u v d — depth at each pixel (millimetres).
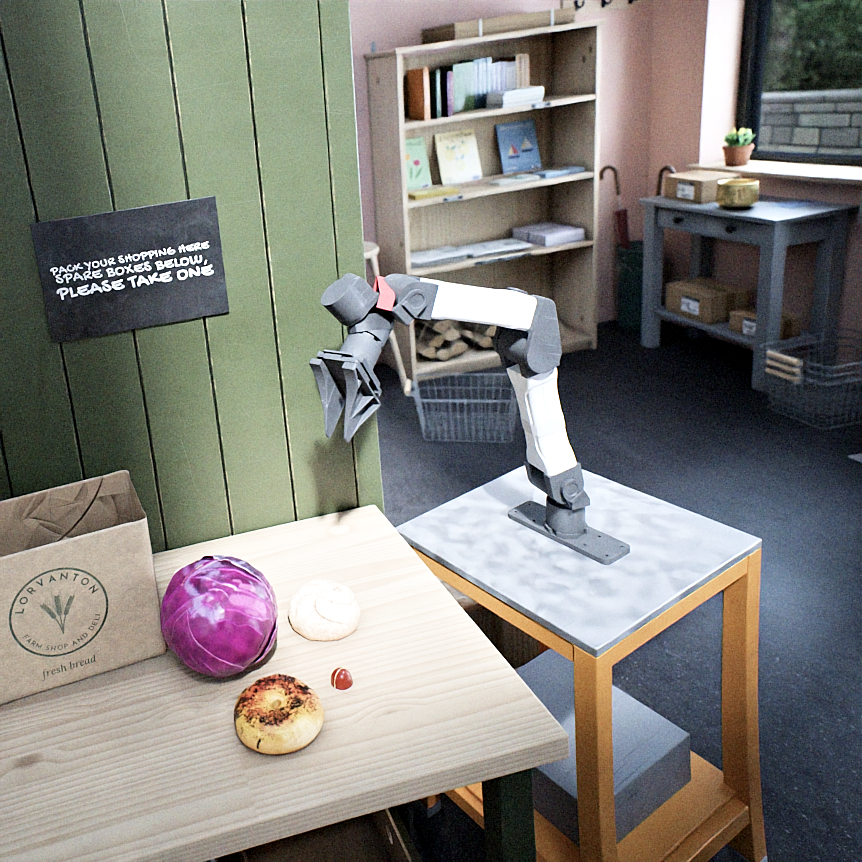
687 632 2151
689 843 1424
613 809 1257
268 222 1293
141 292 1275
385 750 949
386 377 4061
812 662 2029
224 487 1398
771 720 1881
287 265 1318
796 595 2247
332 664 1091
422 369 3933
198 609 1048
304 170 1283
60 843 889
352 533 1379
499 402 3465
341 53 1248
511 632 2007
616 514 1470
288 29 1223
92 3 1160
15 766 997
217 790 926
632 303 4210
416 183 3959
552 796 1433
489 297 1252
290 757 956
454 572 1393
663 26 4023
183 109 1221
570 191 4040
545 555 1379
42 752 1012
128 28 1178
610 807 1252
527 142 4054
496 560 1382
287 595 1241
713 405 3355
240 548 1377
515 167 4040
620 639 1189
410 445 3328
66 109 1188
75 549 1075
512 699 998
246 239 1292
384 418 3603
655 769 1442
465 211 4124
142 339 1300
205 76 1216
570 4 3953
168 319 1295
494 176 3972
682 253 4151
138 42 1185
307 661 1102
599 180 4243
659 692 1974
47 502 1217
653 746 1467
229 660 1039
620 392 3577
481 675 1041
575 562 1352
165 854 869
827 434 3036
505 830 998
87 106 1193
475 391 3769
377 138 3852
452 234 4142
